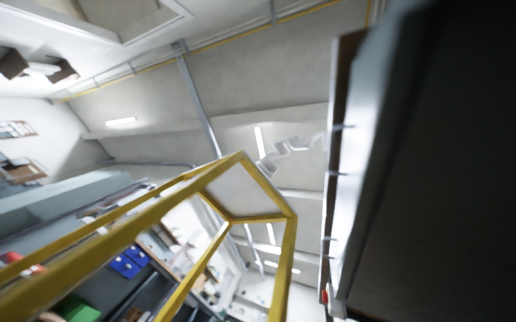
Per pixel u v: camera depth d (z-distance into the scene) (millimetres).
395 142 160
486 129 125
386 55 127
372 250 250
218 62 2002
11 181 2959
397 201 187
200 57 2045
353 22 1400
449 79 117
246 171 516
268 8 1375
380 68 138
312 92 1826
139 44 1691
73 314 1286
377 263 263
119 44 1653
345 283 344
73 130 3851
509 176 137
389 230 216
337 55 255
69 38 1455
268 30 1642
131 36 1577
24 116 3191
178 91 2464
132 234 170
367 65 168
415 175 163
